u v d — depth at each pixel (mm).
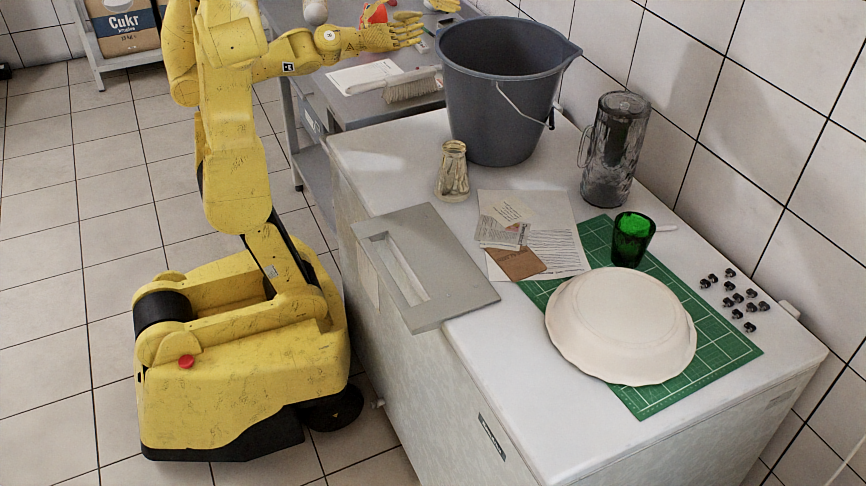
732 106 1344
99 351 2259
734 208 1416
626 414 1123
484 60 1676
